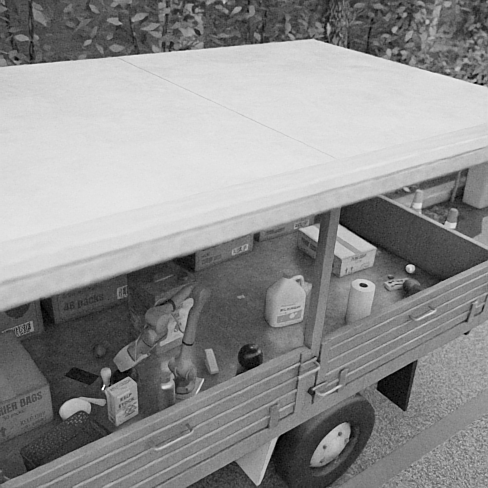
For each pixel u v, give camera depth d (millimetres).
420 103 2587
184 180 1718
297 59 3230
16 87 2455
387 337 2632
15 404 2165
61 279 697
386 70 3116
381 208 3603
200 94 2518
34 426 2268
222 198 1007
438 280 3392
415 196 5373
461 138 1289
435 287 2733
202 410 2044
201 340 2803
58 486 1790
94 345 2728
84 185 1649
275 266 3426
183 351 2413
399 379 3095
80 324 2858
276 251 3579
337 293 3217
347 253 3349
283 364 2231
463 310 2992
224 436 2205
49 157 1813
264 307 3065
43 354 2655
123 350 2303
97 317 2913
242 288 3208
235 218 834
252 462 2570
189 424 2045
